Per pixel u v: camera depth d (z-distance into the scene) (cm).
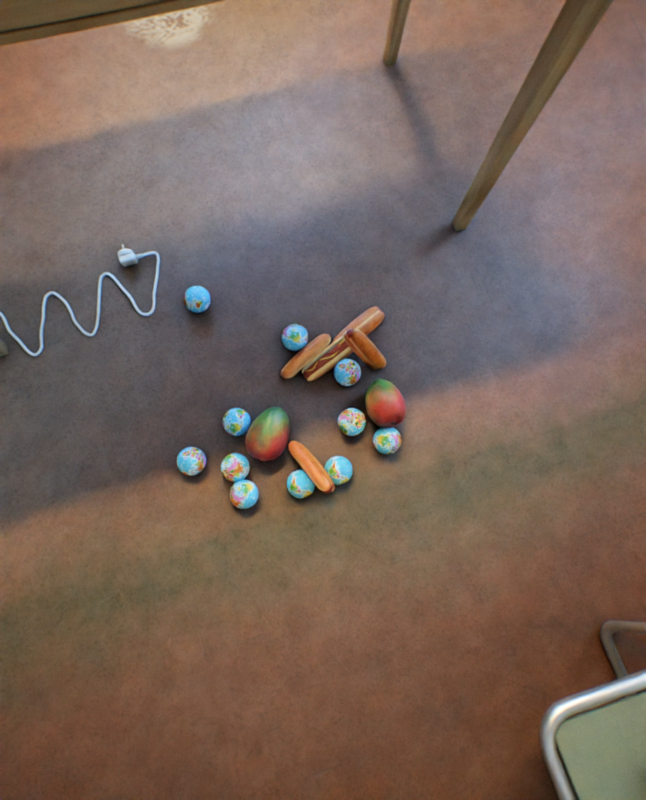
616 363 113.1
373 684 96.2
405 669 96.9
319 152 124.5
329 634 98.1
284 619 98.6
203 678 95.7
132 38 131.4
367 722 94.6
